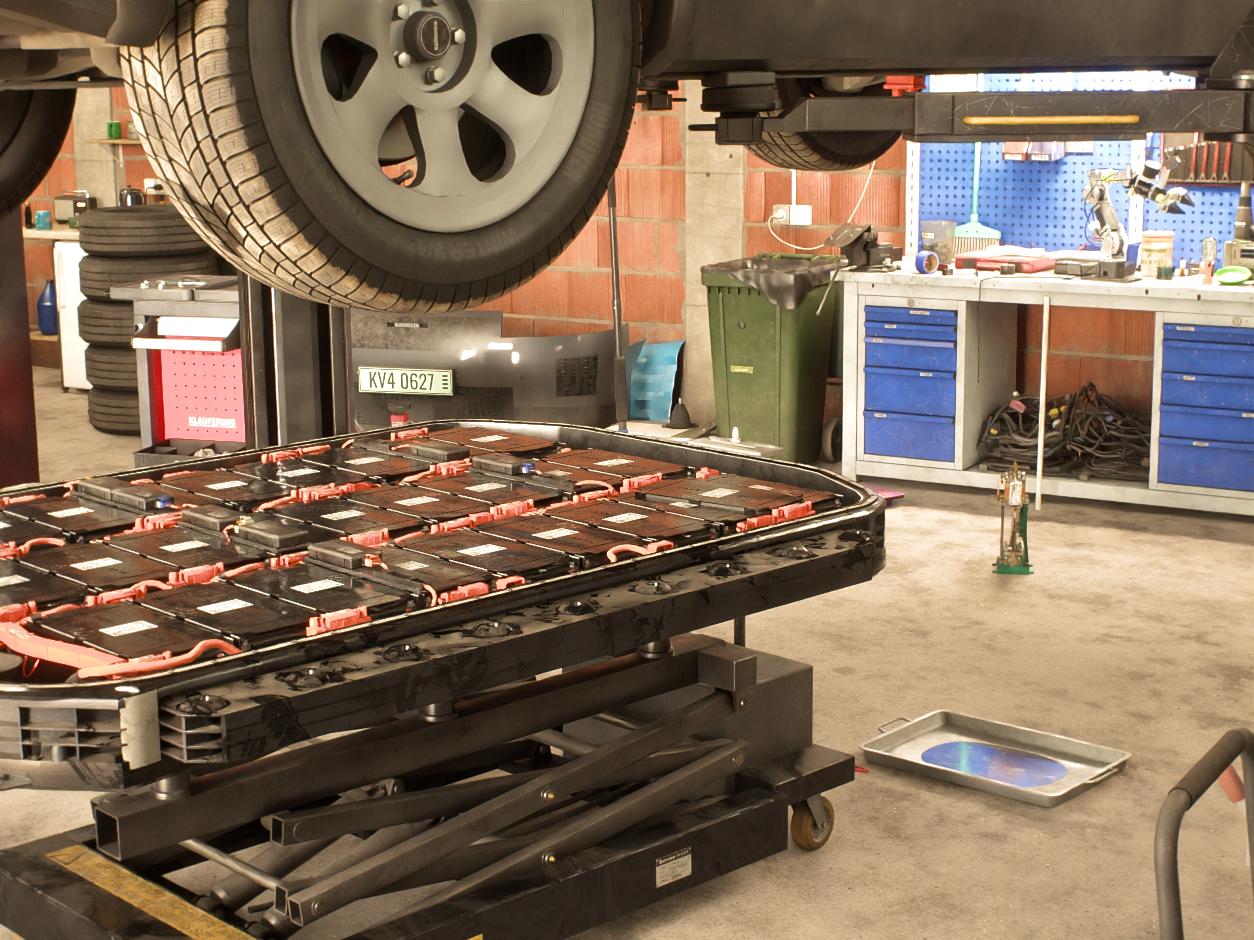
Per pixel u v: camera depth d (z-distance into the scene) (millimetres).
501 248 2911
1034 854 4568
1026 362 8836
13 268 6482
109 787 2898
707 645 4398
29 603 3354
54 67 3743
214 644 3076
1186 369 7751
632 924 4224
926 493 8359
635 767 4222
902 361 8360
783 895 4362
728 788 4520
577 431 4911
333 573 3559
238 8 2562
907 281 8257
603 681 4187
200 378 6907
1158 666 5961
